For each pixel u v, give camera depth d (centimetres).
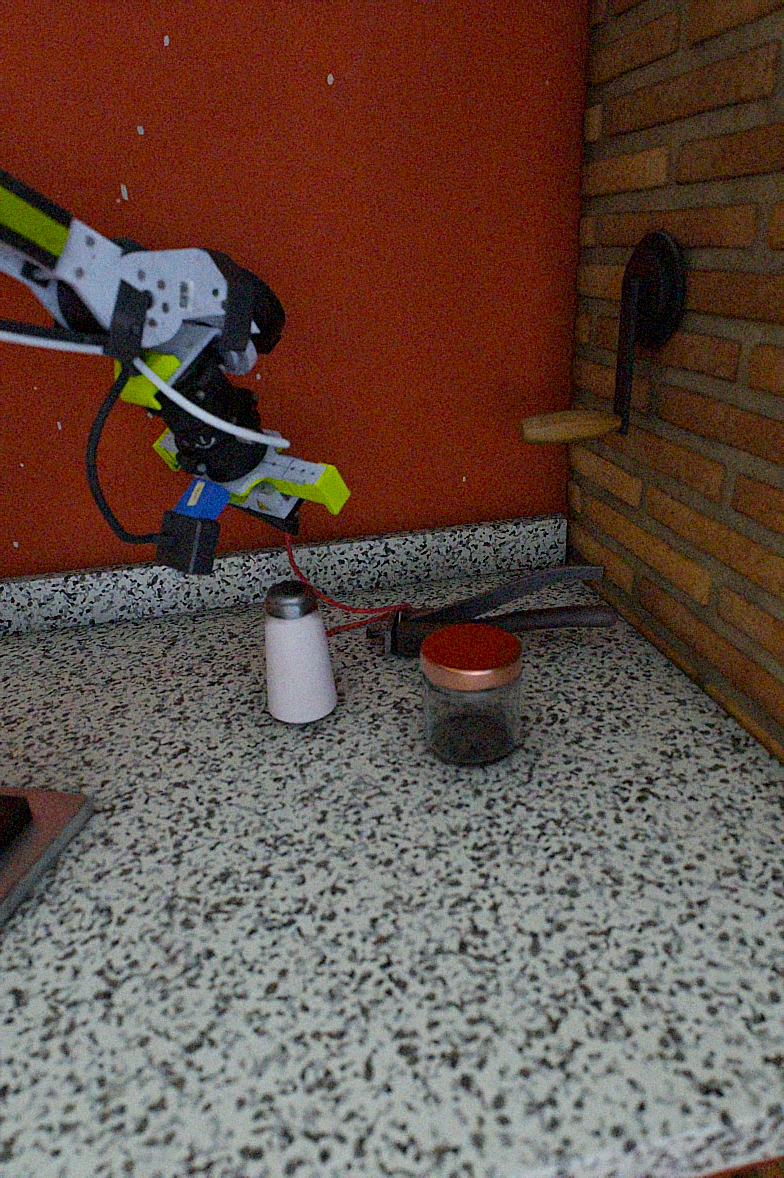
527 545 87.6
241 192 70.2
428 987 40.2
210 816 53.1
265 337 57.2
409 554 85.2
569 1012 38.5
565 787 54.0
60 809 52.3
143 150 67.5
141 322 48.1
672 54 58.6
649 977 40.1
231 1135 34.0
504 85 70.9
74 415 74.9
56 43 63.4
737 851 47.7
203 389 52.5
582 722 60.9
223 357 56.7
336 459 81.6
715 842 48.5
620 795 52.9
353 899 45.8
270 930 44.1
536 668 68.7
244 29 65.5
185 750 60.2
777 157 48.7
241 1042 38.0
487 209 74.8
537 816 51.5
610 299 72.2
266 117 68.3
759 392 53.8
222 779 56.7
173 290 49.5
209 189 69.6
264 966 41.9
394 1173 32.3
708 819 50.4
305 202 71.5
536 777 55.1
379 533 85.8
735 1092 34.6
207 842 50.8
